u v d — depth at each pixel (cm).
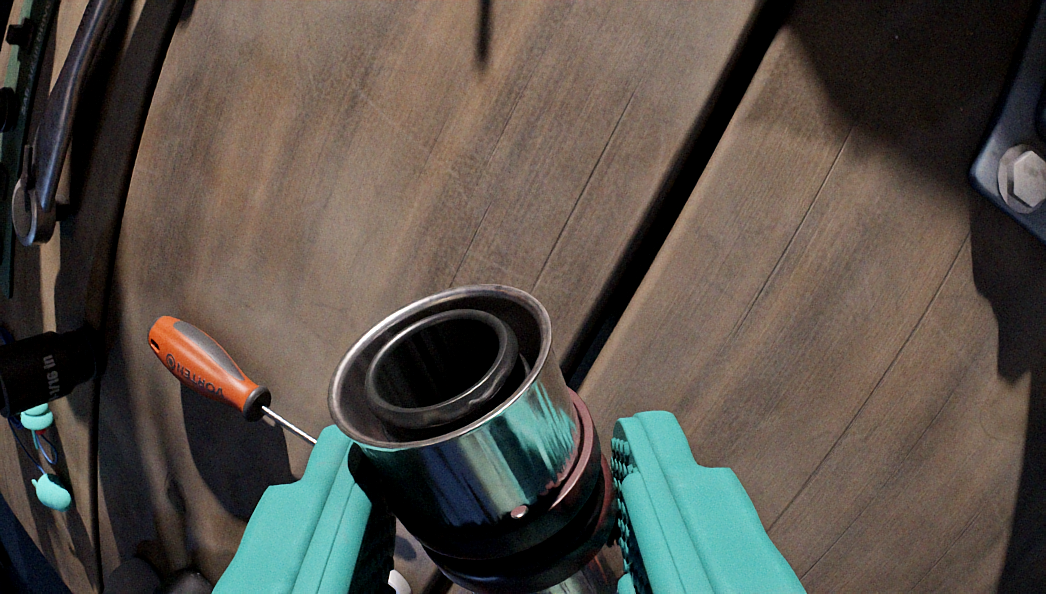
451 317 10.5
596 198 20.9
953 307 17.7
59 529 39.7
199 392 25.4
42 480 34.9
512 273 22.2
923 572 18.8
